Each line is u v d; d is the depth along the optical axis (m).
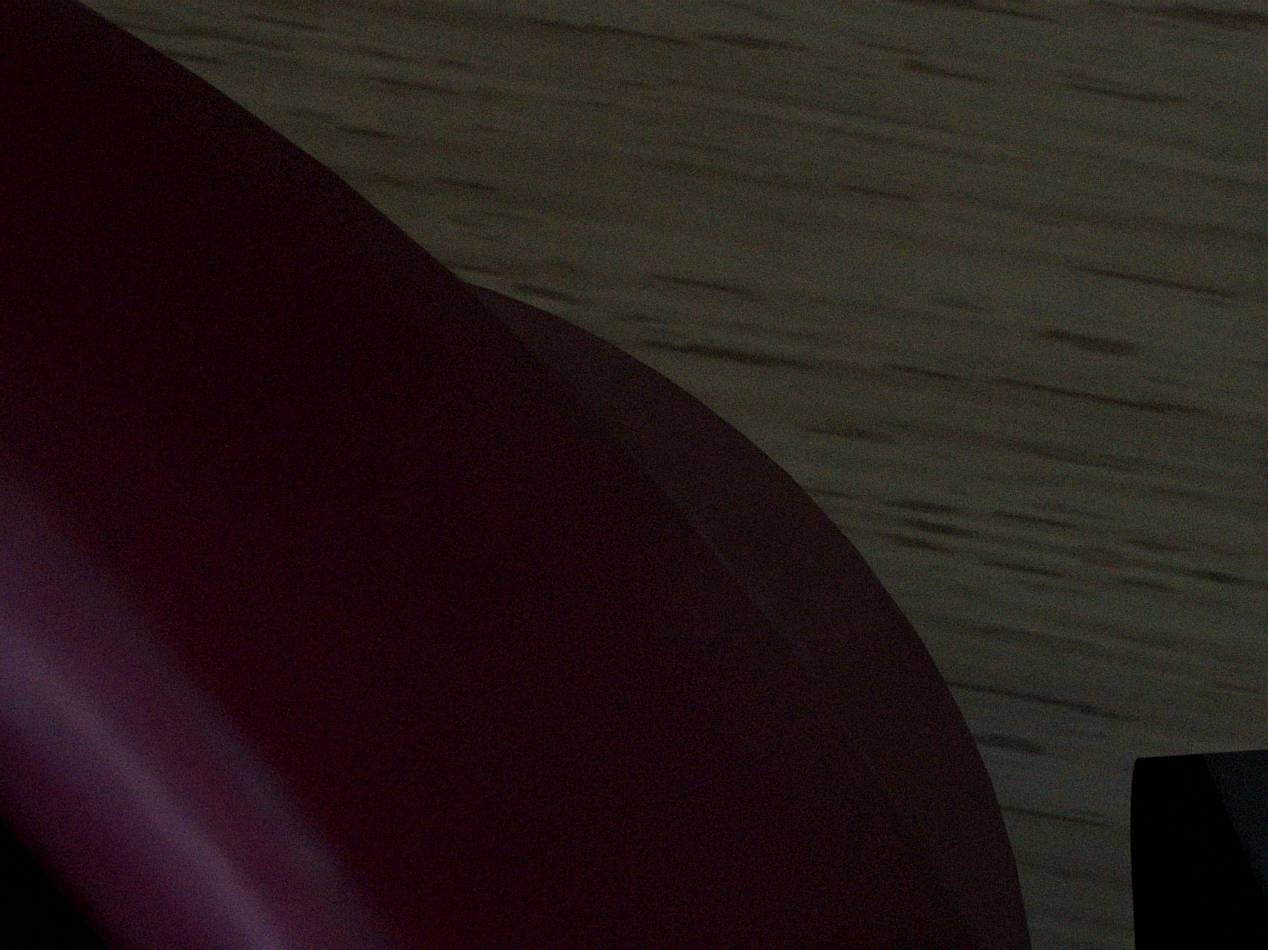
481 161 0.276
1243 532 0.284
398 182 0.277
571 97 0.274
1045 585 0.287
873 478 0.284
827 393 0.282
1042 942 0.299
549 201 0.277
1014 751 0.292
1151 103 0.272
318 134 0.276
